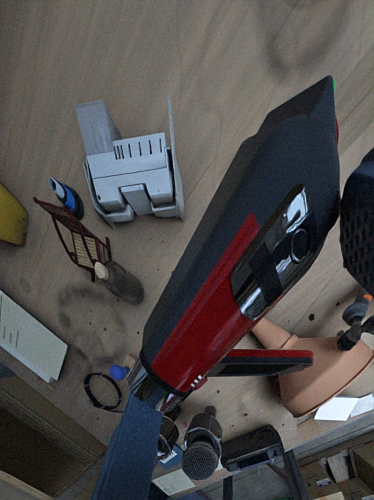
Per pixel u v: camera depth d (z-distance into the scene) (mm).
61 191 217
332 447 1439
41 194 239
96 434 504
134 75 184
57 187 212
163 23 167
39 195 240
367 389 357
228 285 57
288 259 52
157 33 170
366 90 178
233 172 55
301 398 263
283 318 298
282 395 305
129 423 93
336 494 1147
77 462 766
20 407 599
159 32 170
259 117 191
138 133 204
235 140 201
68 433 657
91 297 305
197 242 64
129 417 94
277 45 169
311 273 262
